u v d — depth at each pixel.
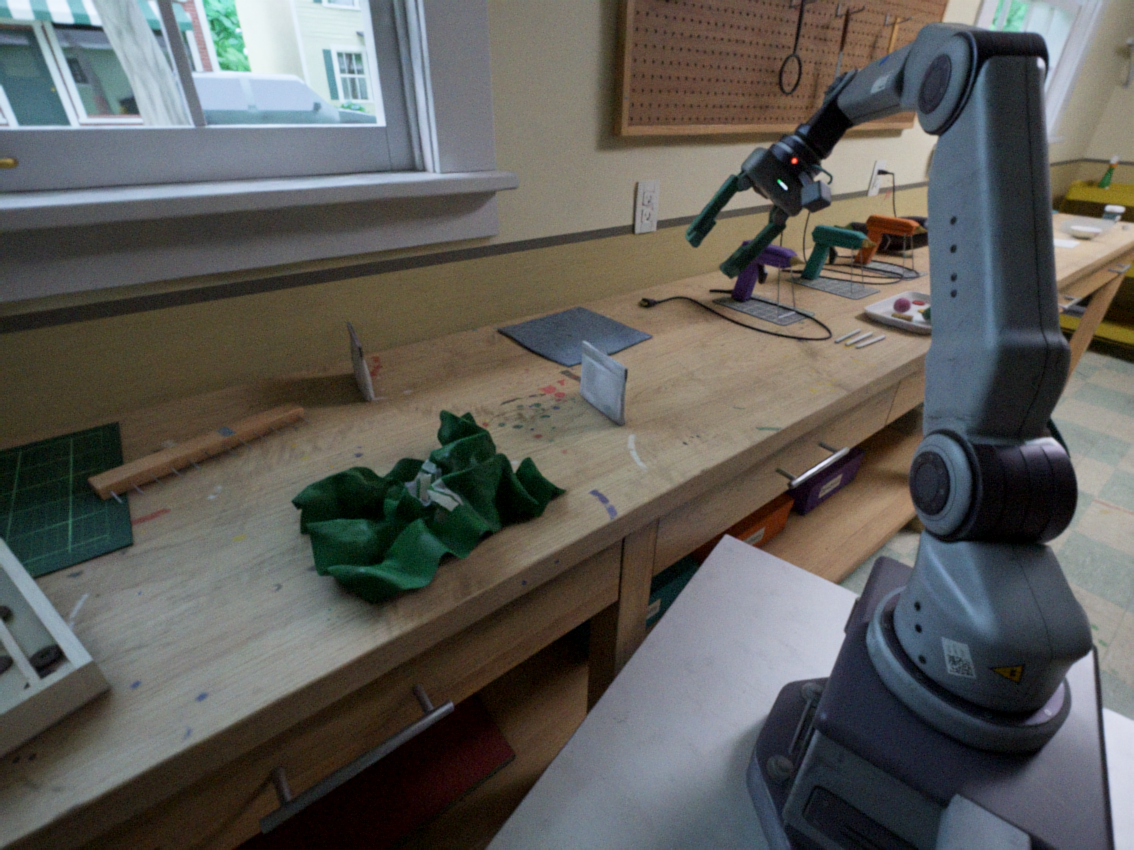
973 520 0.353
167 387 0.824
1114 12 2.673
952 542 0.385
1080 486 2.125
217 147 0.786
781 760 0.501
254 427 0.728
